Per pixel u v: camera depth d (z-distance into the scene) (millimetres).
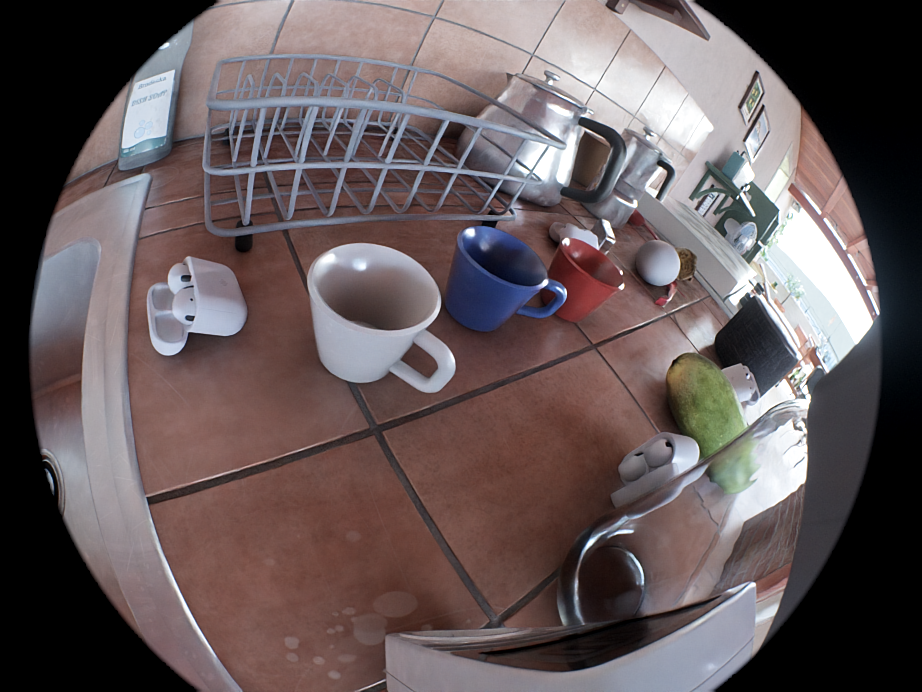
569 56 464
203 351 164
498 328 264
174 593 84
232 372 165
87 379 113
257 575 112
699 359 251
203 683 57
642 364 313
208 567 103
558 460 208
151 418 129
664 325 389
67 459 165
